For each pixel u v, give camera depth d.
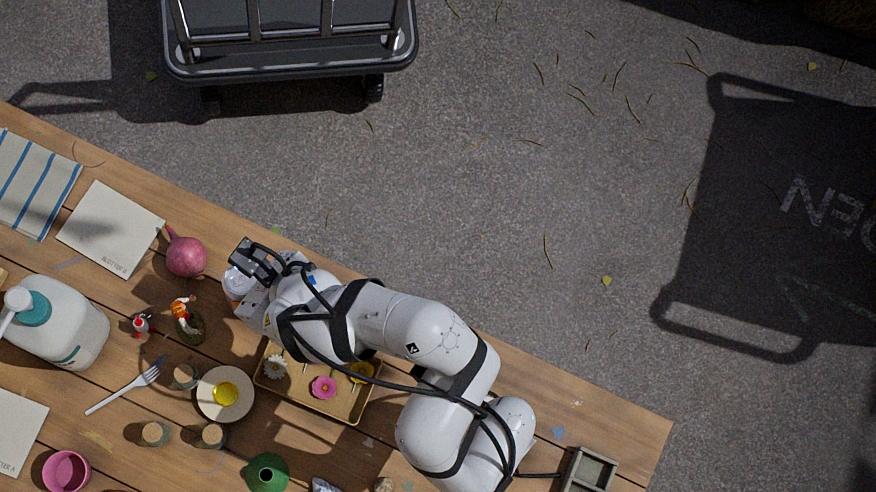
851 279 2.296
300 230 2.284
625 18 2.414
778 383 2.242
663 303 2.273
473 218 2.301
